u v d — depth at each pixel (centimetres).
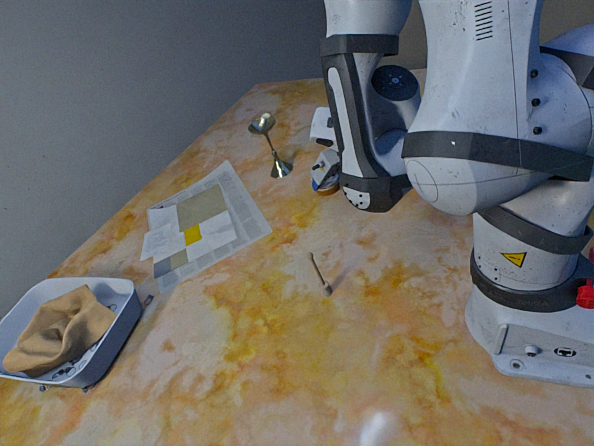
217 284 82.3
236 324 72.8
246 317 73.2
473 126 29.6
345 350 61.7
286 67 214.9
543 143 29.8
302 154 109.8
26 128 117.7
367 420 53.0
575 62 30.2
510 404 48.9
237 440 56.8
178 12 154.9
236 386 63.3
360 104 50.3
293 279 76.4
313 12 228.1
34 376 77.7
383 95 54.3
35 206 122.8
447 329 58.7
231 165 118.7
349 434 52.5
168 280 88.5
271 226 90.7
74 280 89.7
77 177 132.0
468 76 29.9
